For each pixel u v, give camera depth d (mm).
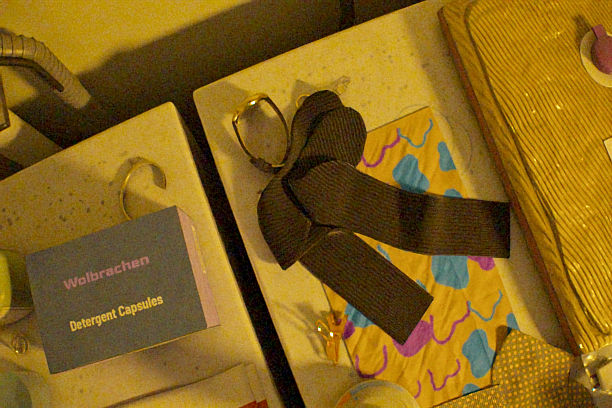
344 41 629
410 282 573
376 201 588
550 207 546
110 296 481
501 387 553
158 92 863
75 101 620
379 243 584
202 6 689
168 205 585
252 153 599
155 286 485
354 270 573
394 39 631
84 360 469
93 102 663
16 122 637
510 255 587
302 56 623
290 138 604
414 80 622
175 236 494
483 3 590
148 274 486
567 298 537
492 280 579
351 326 566
